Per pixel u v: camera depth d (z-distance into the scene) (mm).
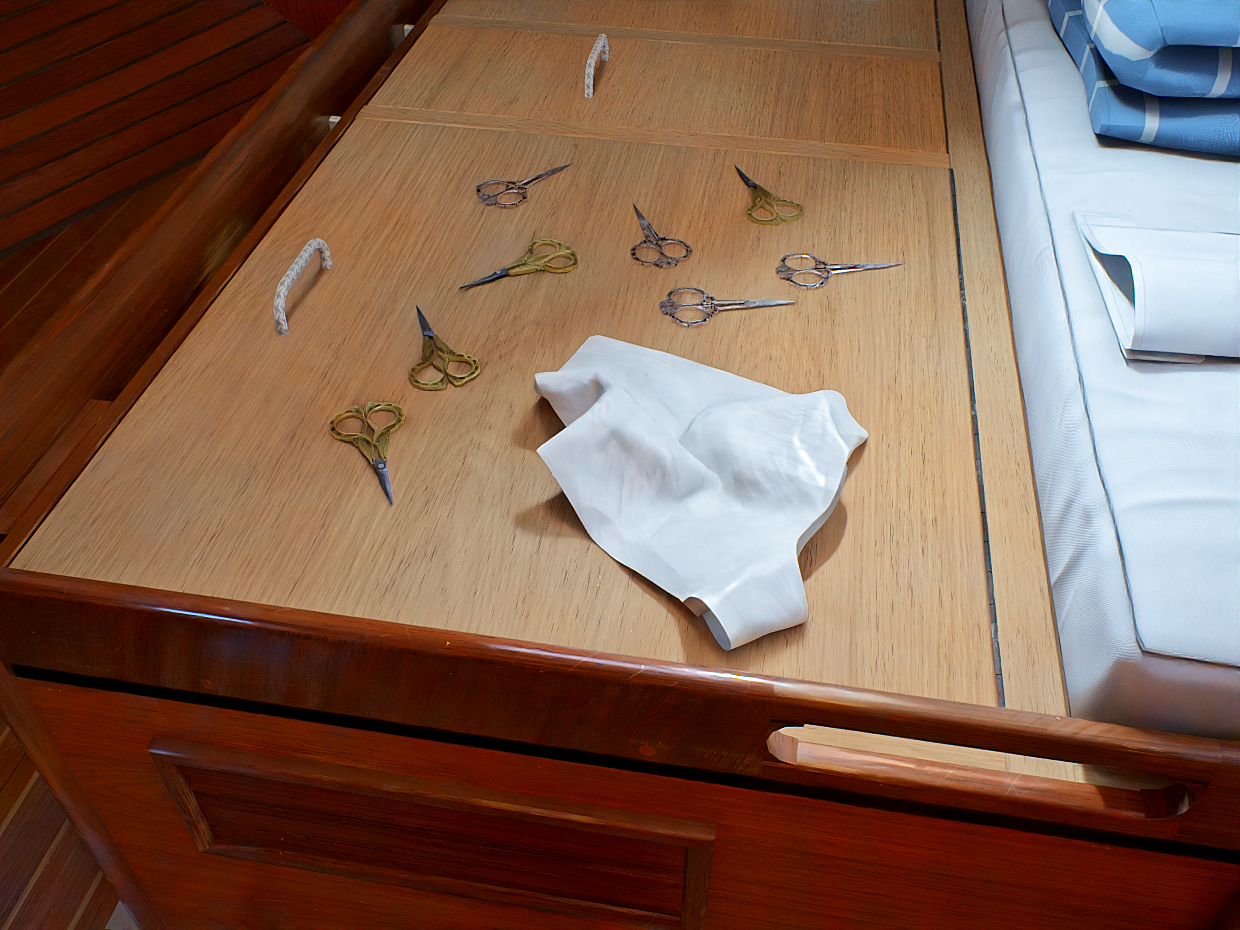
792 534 769
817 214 1148
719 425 852
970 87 1376
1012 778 659
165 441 884
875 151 1251
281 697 710
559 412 867
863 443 887
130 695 740
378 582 776
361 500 836
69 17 2113
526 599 766
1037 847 679
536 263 1069
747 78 1393
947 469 865
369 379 943
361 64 1405
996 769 670
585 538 809
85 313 906
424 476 856
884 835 699
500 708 676
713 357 969
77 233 1988
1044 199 950
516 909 858
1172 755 599
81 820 892
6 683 760
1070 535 722
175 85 2195
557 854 777
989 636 745
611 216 1143
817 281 1057
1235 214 911
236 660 690
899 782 658
